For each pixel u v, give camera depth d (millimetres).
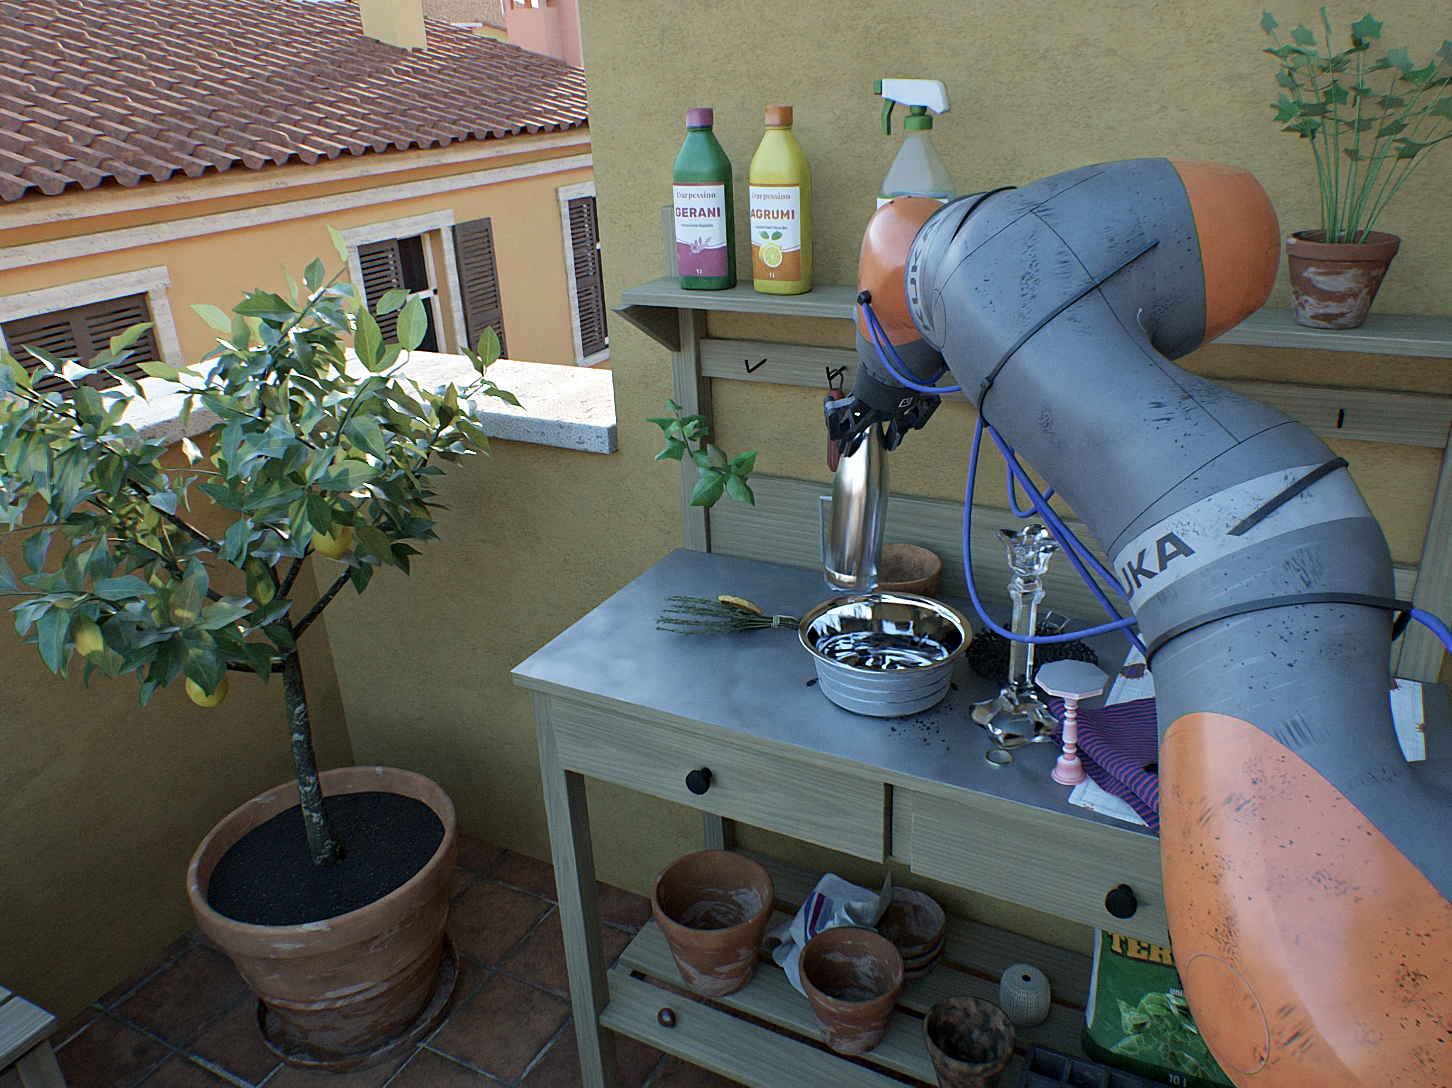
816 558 1791
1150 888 1190
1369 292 1194
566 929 1728
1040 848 1238
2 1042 1460
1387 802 508
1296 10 1250
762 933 1788
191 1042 2057
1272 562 571
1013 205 680
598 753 1525
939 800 1280
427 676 2430
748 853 2140
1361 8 1222
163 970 2228
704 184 1525
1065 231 656
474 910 2345
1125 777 1205
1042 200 673
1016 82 1416
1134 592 636
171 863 2267
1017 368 653
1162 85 1340
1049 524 748
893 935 1847
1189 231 653
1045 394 644
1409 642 1397
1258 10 1267
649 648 1576
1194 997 542
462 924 2309
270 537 1660
